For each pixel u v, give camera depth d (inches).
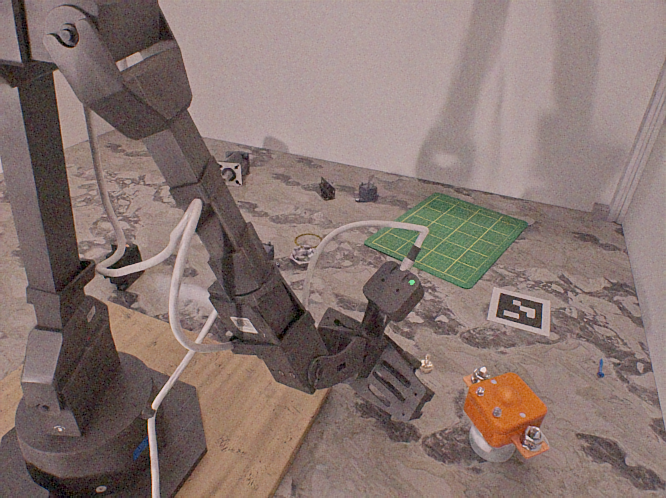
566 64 35.55
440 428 21.27
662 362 23.70
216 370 23.05
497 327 27.24
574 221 38.69
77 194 40.05
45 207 12.60
